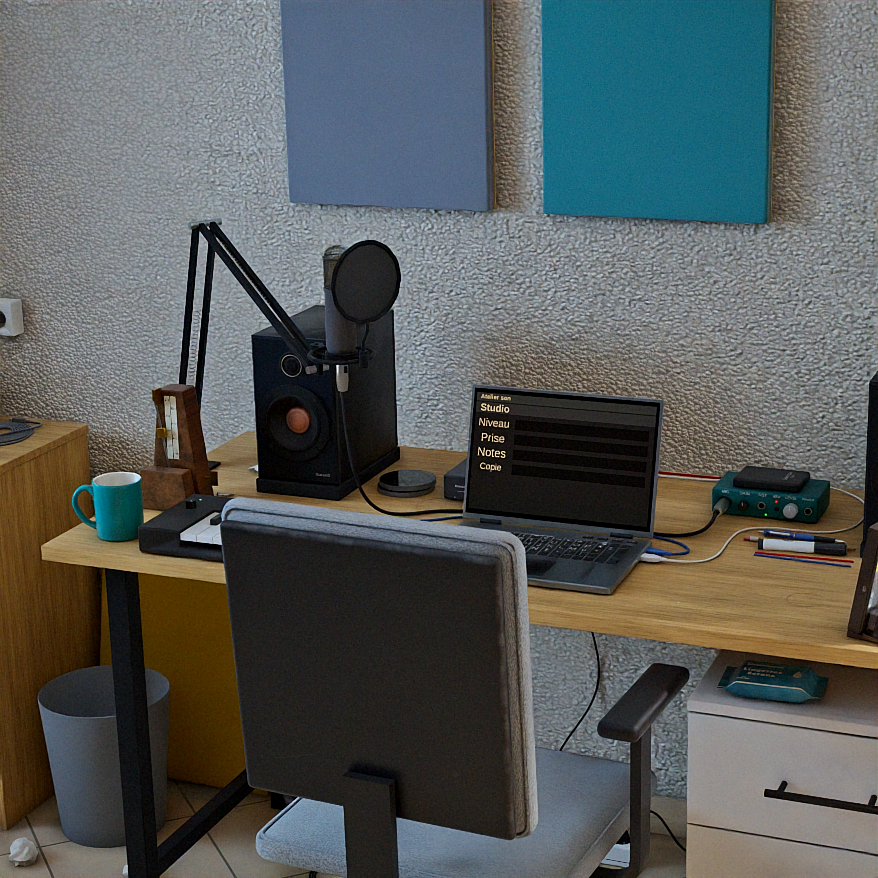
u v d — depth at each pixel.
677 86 3.182
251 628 2.499
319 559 2.411
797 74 3.136
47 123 3.718
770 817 2.752
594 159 3.272
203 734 3.821
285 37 3.433
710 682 2.809
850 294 3.201
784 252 3.225
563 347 3.427
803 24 3.111
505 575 2.331
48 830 3.677
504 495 3.045
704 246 3.276
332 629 2.441
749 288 3.265
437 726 2.423
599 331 3.392
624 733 2.506
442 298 3.493
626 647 3.541
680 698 3.526
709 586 2.799
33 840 3.639
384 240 3.507
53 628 3.767
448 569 2.330
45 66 3.685
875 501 2.868
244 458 3.483
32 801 3.752
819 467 3.303
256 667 2.519
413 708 2.429
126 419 3.835
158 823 3.655
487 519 3.055
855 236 3.172
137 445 3.841
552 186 3.315
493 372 3.494
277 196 3.567
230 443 3.580
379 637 2.413
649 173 3.242
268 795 3.781
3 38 3.705
